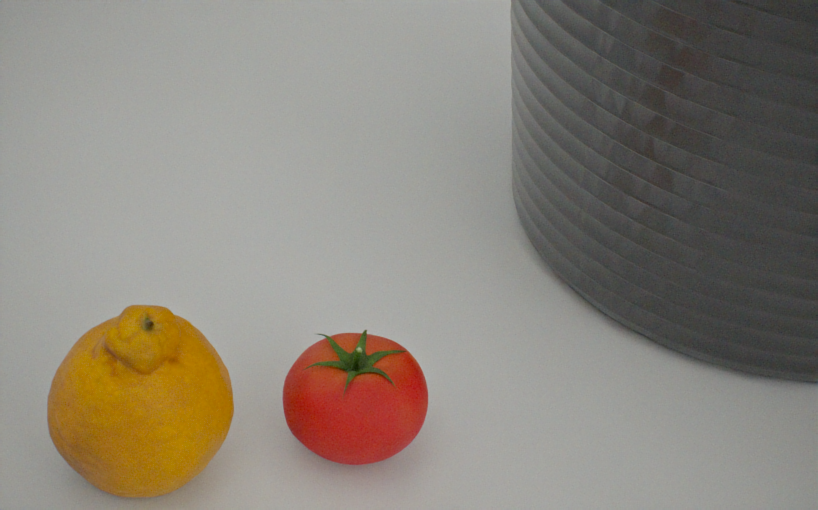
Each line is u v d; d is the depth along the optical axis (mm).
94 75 732
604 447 532
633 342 590
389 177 680
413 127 724
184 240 616
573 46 518
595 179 545
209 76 746
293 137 702
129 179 652
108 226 618
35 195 632
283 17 817
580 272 589
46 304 567
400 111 737
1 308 561
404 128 722
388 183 675
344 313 584
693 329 560
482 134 726
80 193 637
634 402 557
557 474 517
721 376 577
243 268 603
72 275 585
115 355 444
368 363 495
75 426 450
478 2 866
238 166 673
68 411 451
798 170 480
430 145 711
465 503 499
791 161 478
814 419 561
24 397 519
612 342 588
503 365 567
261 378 543
